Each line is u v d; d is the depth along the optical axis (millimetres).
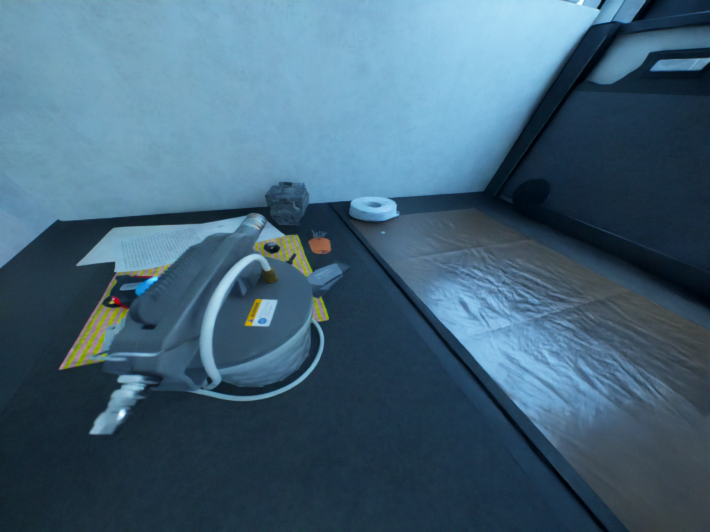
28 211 721
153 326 159
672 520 268
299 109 653
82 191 662
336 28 543
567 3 633
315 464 290
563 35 694
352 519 255
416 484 281
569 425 341
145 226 715
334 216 862
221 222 762
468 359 418
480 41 646
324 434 316
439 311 505
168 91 547
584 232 805
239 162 721
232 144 675
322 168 816
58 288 505
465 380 394
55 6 417
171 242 651
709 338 489
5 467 272
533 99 835
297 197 671
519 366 412
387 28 568
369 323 470
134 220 742
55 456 282
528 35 668
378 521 255
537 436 328
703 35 556
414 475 287
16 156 562
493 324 485
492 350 434
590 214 814
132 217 756
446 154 920
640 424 348
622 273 675
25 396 331
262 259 236
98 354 136
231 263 224
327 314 478
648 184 677
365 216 801
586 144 776
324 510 259
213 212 817
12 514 244
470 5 578
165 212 781
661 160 645
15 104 496
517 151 958
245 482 274
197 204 791
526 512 267
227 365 203
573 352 442
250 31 508
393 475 286
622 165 714
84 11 429
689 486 293
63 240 646
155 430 309
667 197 652
